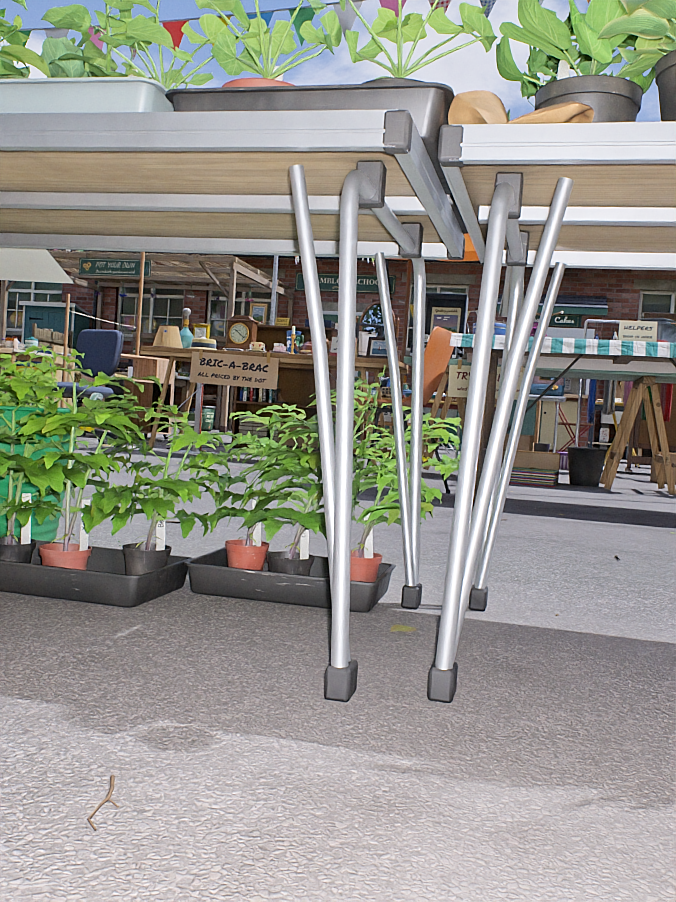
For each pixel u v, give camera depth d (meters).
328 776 0.848
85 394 6.421
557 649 1.403
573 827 0.776
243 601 1.596
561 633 1.516
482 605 1.646
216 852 0.690
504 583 1.964
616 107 1.219
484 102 1.108
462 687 1.164
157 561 1.605
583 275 13.763
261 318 8.015
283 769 0.857
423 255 1.669
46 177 1.384
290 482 1.742
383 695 1.107
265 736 0.941
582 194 1.269
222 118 1.055
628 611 1.747
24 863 0.656
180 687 1.085
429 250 1.681
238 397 7.996
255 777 0.834
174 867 0.663
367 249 1.709
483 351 1.075
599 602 1.820
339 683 1.066
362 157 1.161
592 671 1.288
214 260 12.126
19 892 0.618
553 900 0.654
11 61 1.426
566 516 3.630
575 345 3.688
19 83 1.228
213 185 1.360
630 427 5.377
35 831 0.705
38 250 1.955
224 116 1.054
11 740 0.885
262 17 5.646
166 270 13.289
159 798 0.777
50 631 1.305
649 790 0.869
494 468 1.100
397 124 1.006
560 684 1.210
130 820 0.733
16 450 1.724
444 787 0.841
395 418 1.630
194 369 5.969
